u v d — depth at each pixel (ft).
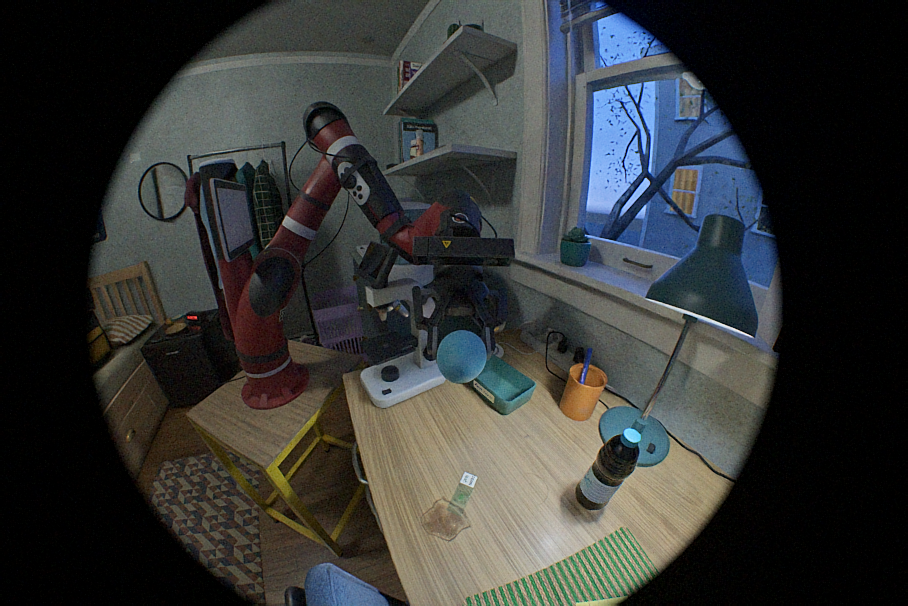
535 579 0.767
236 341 1.807
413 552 0.925
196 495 2.706
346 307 5.508
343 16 3.133
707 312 0.538
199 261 4.855
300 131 4.822
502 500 1.152
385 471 1.327
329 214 5.843
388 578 2.205
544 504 1.105
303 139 4.922
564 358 2.112
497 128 2.555
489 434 1.564
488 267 3.324
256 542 2.344
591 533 0.920
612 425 1.451
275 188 4.813
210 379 4.401
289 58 3.969
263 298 1.697
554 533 0.958
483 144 2.847
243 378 2.274
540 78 1.811
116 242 3.687
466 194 1.493
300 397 2.094
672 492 0.993
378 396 1.761
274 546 2.366
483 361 0.918
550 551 0.881
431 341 1.038
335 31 3.565
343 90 4.809
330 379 2.338
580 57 1.760
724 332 0.988
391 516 1.086
